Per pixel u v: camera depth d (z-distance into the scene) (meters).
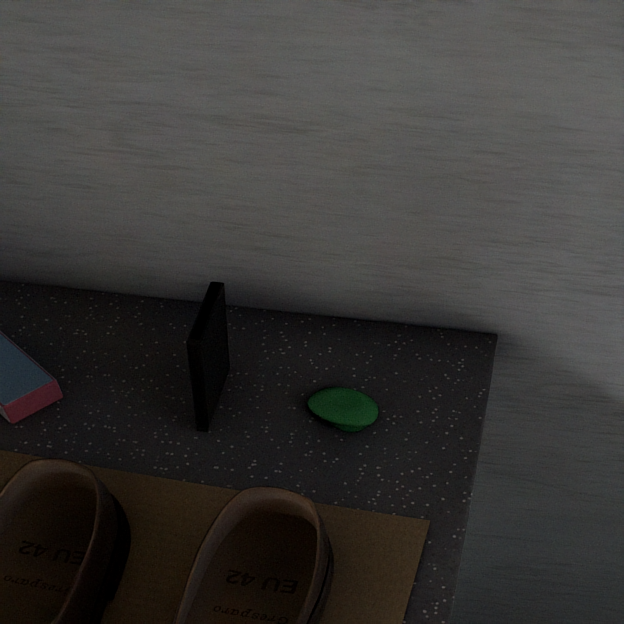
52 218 0.789
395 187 0.708
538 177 0.680
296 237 0.768
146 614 0.690
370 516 0.735
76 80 0.662
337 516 0.735
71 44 0.635
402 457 0.767
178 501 0.742
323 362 0.818
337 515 0.736
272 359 0.820
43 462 0.671
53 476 0.703
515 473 1.039
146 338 0.832
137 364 0.817
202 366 0.719
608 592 1.285
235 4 0.593
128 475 0.754
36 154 0.728
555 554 1.202
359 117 0.657
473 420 0.786
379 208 0.728
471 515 1.138
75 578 0.636
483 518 1.141
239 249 0.790
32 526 0.699
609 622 1.381
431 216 0.728
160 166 0.722
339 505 0.744
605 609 1.339
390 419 0.787
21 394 0.768
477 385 0.805
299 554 0.688
